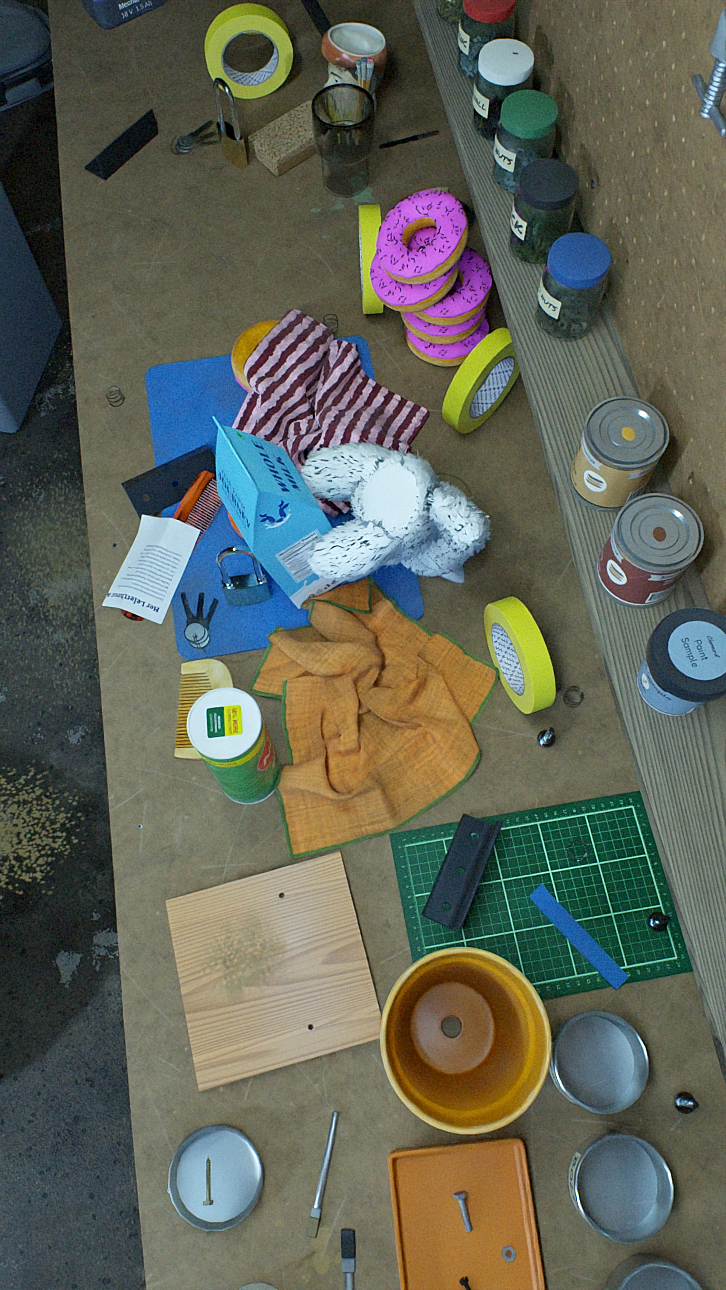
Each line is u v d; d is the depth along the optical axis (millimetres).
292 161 1279
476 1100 800
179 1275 821
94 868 1846
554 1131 858
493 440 1128
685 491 841
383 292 1059
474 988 888
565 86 964
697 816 765
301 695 1000
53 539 2113
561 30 948
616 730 994
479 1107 785
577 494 870
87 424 1145
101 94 1351
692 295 766
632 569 779
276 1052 873
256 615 1044
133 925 930
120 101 1345
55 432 2216
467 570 1066
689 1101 841
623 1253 822
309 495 887
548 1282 815
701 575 837
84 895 1827
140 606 1047
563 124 990
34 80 2572
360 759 974
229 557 1071
